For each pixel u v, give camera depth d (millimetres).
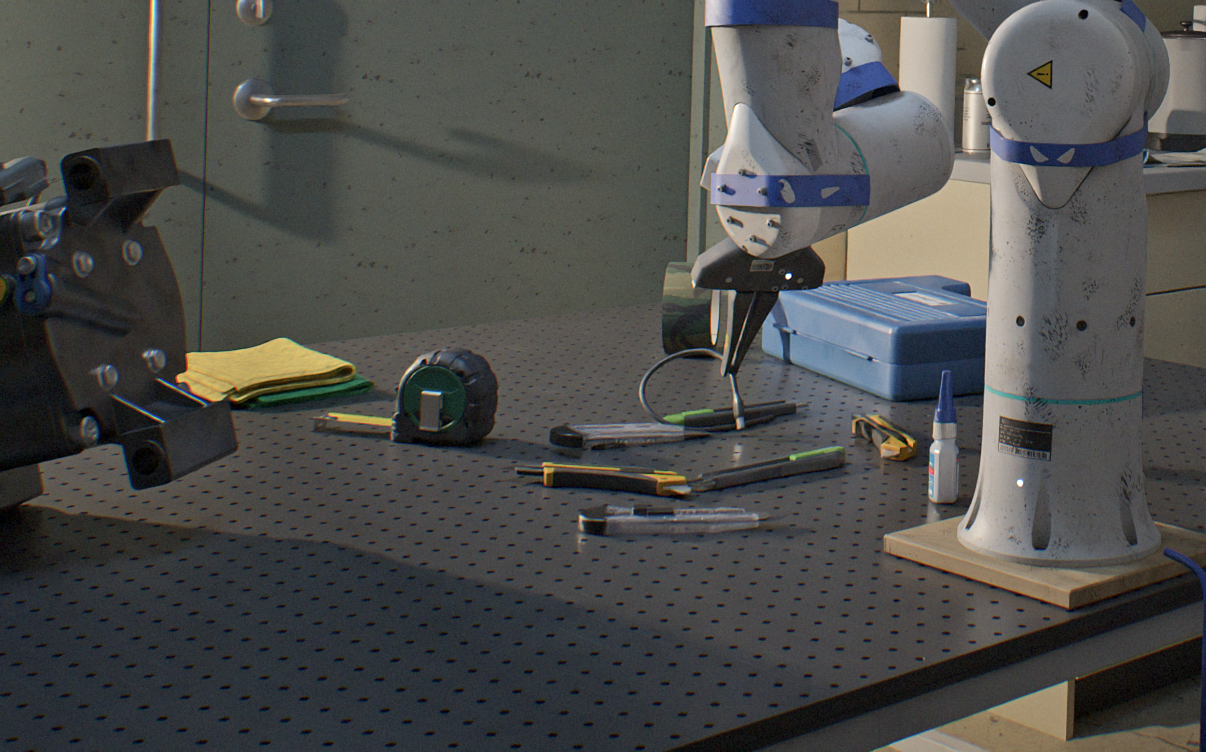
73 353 1504
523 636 1349
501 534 1591
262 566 1487
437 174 3294
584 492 1727
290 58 3103
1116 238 1525
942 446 1724
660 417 1955
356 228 3192
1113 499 1525
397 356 2304
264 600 1408
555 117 3458
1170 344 3352
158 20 2893
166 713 1191
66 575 1451
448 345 2381
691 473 1804
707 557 1545
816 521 1657
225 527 1587
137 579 1447
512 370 2244
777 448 1910
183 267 2989
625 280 3574
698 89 3652
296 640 1327
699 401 2110
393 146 3235
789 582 1487
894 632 1384
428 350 2346
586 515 1607
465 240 3336
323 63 3143
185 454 1542
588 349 2382
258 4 3045
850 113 1740
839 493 1750
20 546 1519
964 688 1357
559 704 1226
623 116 3561
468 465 1808
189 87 2989
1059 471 1514
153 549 1521
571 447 1849
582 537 1589
